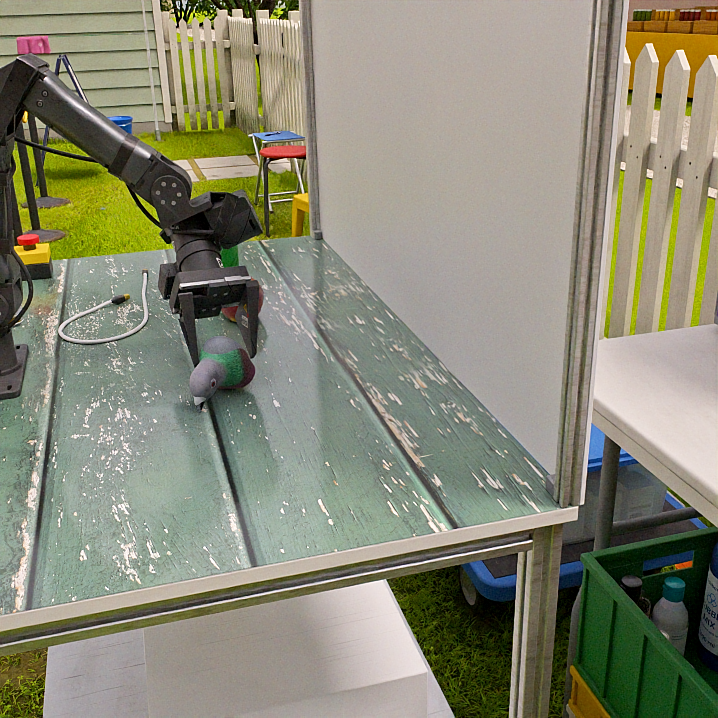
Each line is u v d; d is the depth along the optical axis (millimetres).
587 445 862
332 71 1633
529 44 864
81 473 976
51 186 6150
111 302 1513
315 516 882
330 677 1149
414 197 1266
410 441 1026
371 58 1383
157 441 1043
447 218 1147
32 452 1025
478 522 864
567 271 848
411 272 1326
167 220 1158
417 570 874
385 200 1409
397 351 1287
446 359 1222
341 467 973
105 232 4854
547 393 926
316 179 1870
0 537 862
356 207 1591
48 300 1555
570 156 814
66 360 1289
